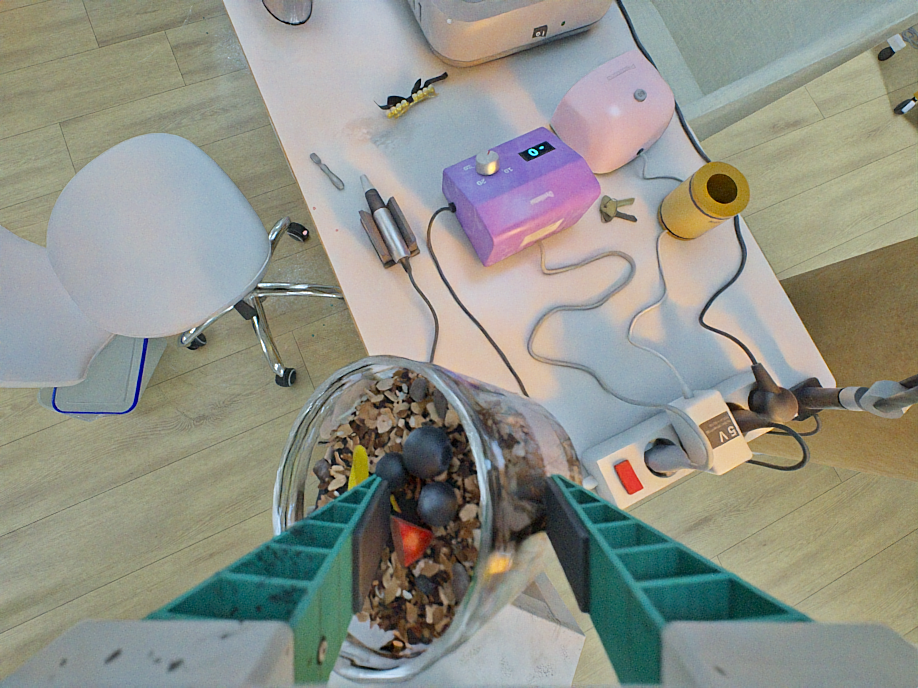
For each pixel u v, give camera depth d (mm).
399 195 423
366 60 449
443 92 450
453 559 99
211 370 1097
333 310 1156
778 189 1362
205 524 1029
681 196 403
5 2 1236
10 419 1033
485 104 452
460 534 100
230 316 1127
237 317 1129
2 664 940
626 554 66
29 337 536
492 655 435
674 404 347
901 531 1188
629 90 399
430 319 403
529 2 407
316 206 413
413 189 426
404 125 438
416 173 429
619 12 491
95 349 626
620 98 397
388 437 122
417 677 425
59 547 992
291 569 68
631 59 407
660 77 411
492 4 402
